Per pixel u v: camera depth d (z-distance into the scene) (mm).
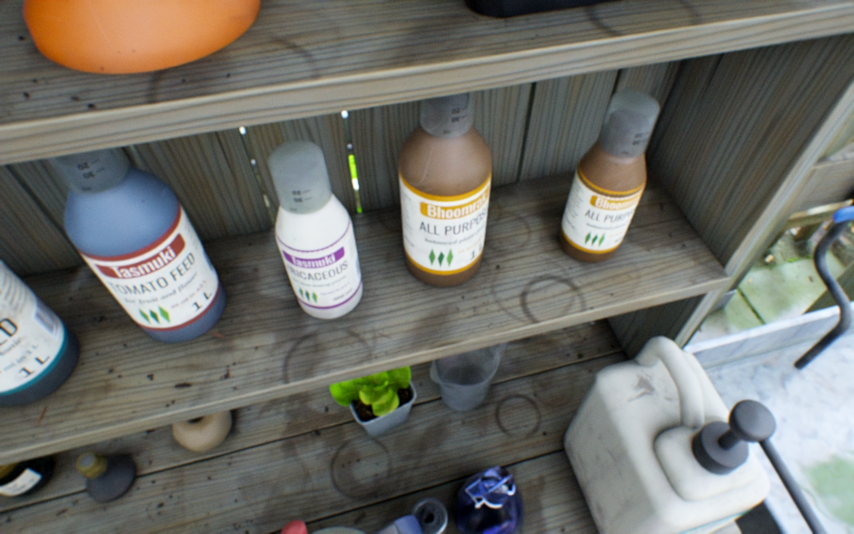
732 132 569
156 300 492
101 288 592
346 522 742
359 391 763
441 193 484
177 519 740
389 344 557
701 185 634
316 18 328
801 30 357
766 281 2068
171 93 281
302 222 469
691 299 697
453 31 322
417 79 306
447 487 772
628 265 625
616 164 521
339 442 808
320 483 772
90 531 729
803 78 475
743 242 588
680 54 344
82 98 277
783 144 510
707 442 525
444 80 311
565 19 333
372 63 301
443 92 317
